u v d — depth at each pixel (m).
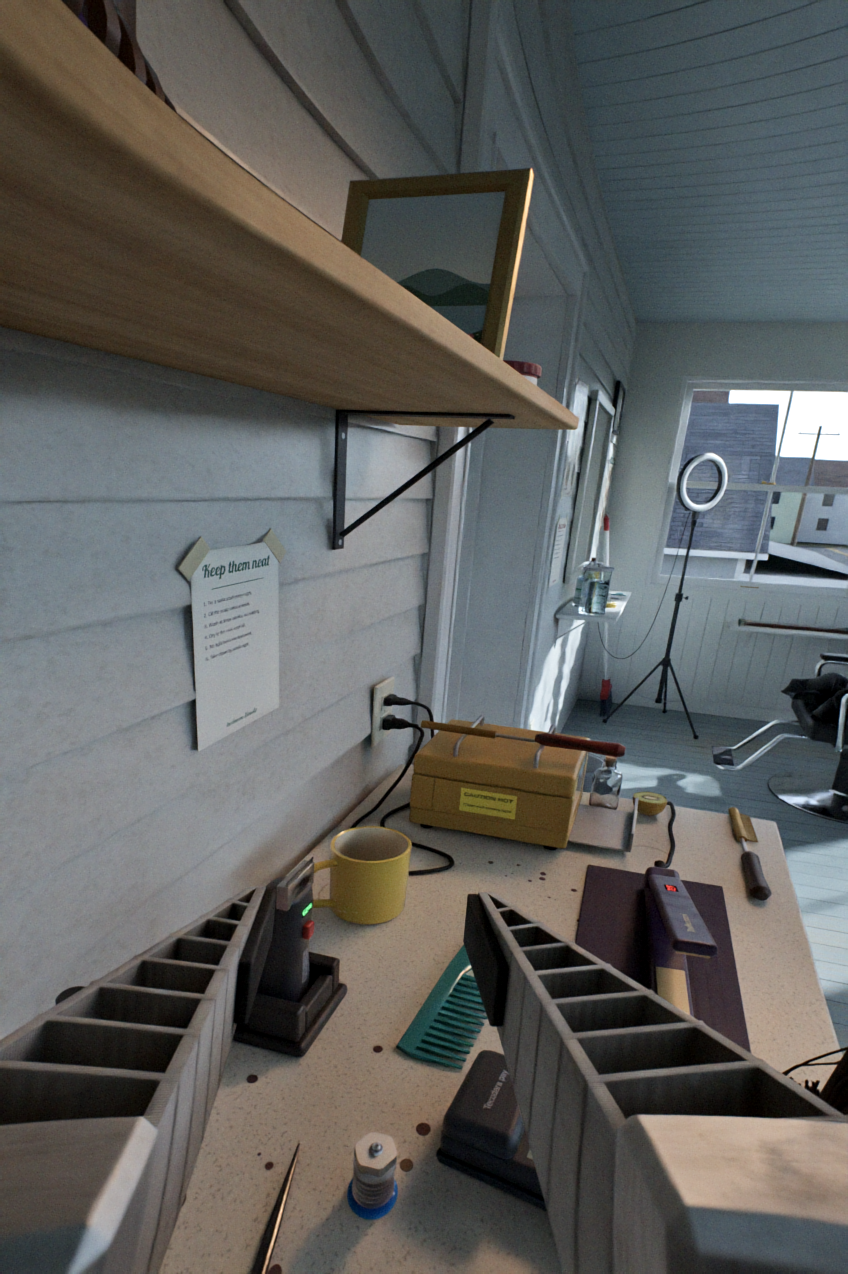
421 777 0.976
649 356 3.771
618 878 0.900
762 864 0.960
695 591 4.038
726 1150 0.063
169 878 0.656
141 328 0.389
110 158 0.180
